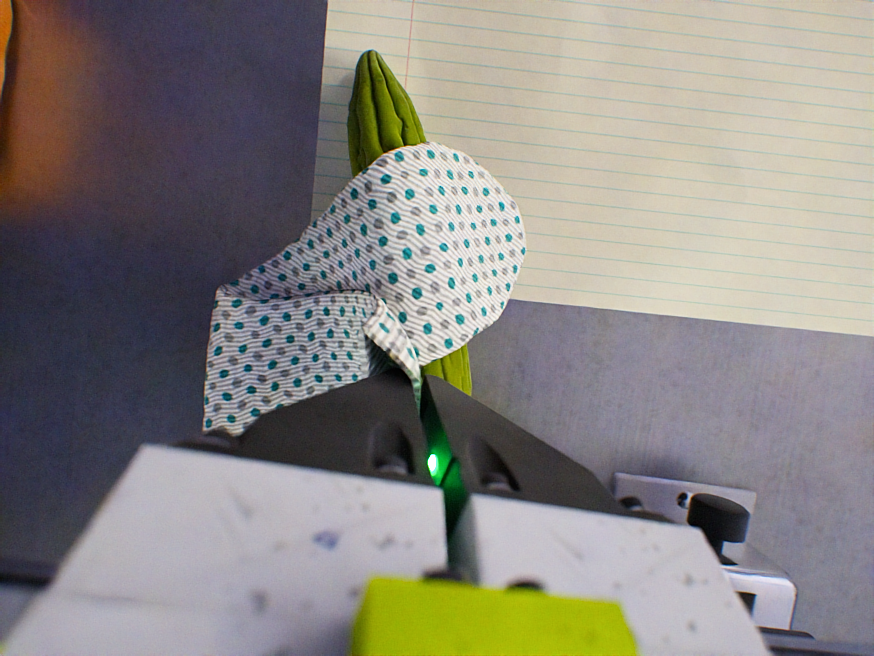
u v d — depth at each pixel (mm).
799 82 207
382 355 141
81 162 204
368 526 61
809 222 212
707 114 207
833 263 213
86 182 205
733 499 217
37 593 53
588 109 206
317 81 204
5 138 203
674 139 208
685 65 206
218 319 195
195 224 207
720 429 219
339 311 192
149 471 59
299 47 203
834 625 227
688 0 204
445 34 203
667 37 205
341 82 203
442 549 61
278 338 202
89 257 207
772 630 158
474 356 214
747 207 211
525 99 205
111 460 214
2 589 52
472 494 74
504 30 203
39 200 205
